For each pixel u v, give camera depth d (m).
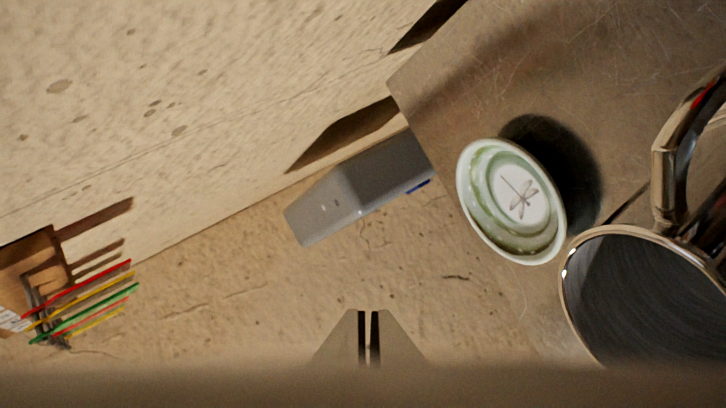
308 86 0.469
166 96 0.322
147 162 0.423
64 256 0.570
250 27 0.296
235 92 0.382
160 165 0.450
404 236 1.114
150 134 0.368
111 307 0.630
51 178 0.342
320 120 0.632
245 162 0.626
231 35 0.292
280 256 1.011
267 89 0.415
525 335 1.164
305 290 1.013
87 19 0.207
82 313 0.446
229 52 0.312
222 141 0.486
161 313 0.913
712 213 0.209
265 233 1.011
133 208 0.539
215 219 0.937
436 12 0.464
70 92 0.253
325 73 0.460
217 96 0.370
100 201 0.452
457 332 1.107
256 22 0.294
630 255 0.283
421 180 0.696
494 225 0.446
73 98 0.260
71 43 0.216
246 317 0.963
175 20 0.245
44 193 0.360
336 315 1.024
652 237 0.203
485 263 1.169
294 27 0.329
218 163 0.558
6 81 0.215
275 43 0.337
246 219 1.004
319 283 1.026
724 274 0.192
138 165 0.417
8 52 0.198
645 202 0.228
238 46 0.311
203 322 0.935
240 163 0.616
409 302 1.084
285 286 1.001
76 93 0.257
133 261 0.877
